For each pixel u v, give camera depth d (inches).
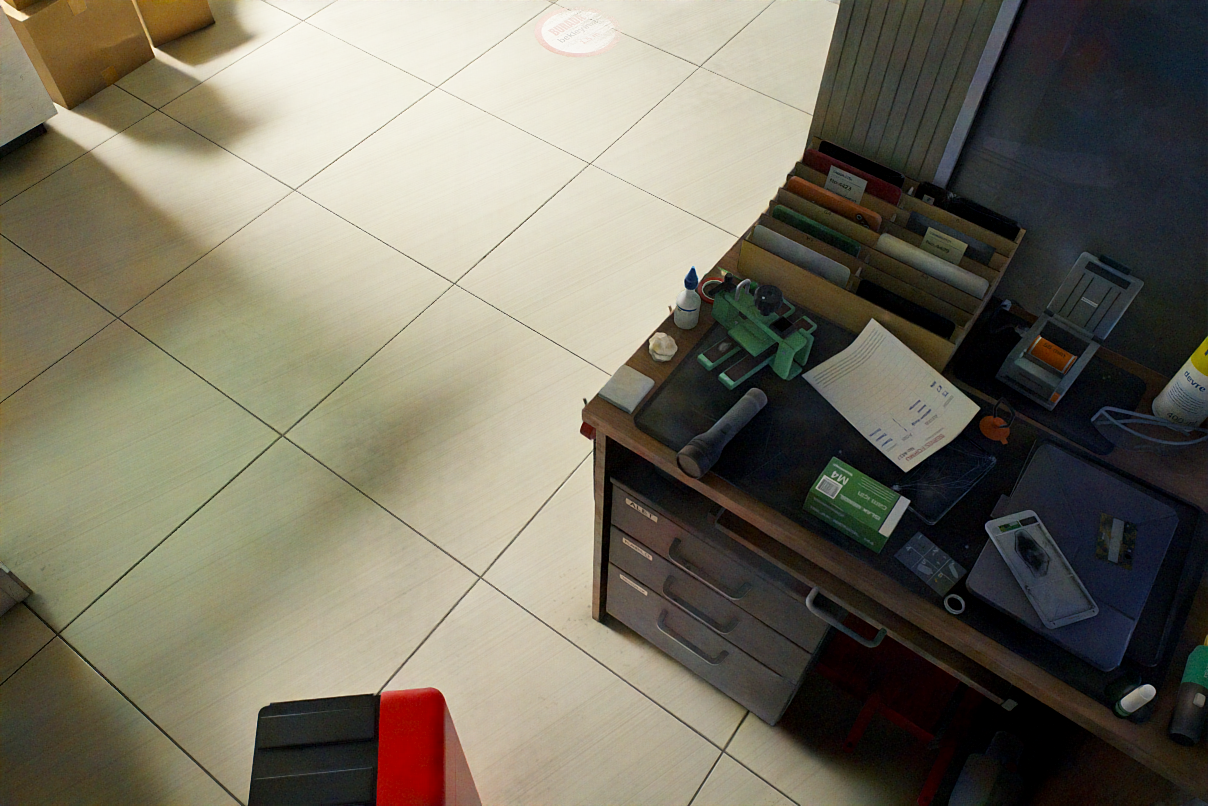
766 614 57.18
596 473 57.78
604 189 106.05
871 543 46.52
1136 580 45.23
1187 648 44.31
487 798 67.70
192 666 73.00
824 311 55.85
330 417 87.06
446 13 125.99
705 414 51.61
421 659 73.65
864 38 51.90
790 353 50.67
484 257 99.57
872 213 54.43
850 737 68.38
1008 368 52.16
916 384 51.98
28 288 95.71
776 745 70.26
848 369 53.61
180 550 78.79
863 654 74.39
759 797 68.08
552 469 84.17
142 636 74.34
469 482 83.23
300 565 78.19
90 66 112.15
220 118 112.20
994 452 50.49
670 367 53.65
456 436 86.07
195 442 85.13
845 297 54.05
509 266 98.75
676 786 68.43
